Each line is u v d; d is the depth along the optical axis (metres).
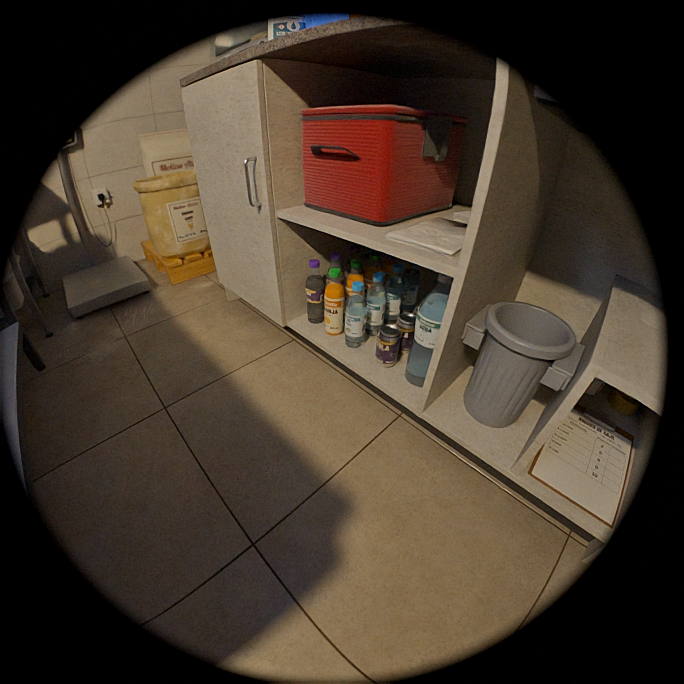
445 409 0.745
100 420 0.844
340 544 0.604
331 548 0.597
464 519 0.638
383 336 0.799
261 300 1.086
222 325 1.245
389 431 0.832
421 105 0.856
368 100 0.830
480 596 0.512
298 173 0.803
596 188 0.628
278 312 1.027
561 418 0.471
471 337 0.630
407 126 0.575
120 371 1.017
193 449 0.781
